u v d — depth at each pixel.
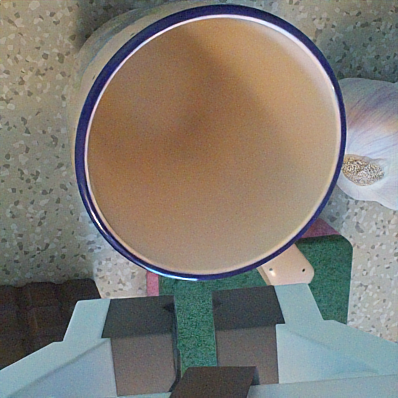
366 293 0.420
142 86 0.335
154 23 0.220
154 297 0.114
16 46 0.320
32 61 0.324
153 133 0.339
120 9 0.328
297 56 0.249
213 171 0.309
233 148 0.309
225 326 0.102
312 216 0.257
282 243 0.258
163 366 0.103
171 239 0.270
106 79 0.220
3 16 0.314
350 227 0.402
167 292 0.345
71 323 0.106
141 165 0.321
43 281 0.359
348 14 0.361
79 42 0.327
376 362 0.086
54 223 0.351
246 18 0.227
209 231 0.278
